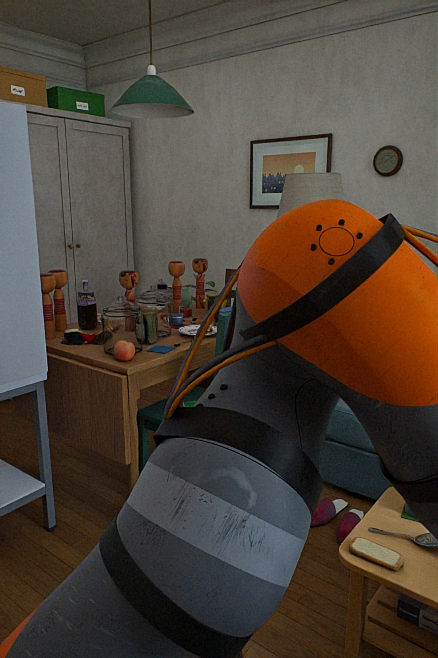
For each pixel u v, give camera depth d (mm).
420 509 373
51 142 3518
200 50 3563
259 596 328
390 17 2751
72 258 3781
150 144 4017
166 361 2037
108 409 1943
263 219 3497
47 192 3549
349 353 337
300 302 339
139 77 3959
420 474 354
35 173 3456
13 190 1762
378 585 1824
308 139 3171
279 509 339
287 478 350
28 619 369
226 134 3557
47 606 358
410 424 341
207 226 3813
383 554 1362
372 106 2907
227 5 3244
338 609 1715
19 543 2050
